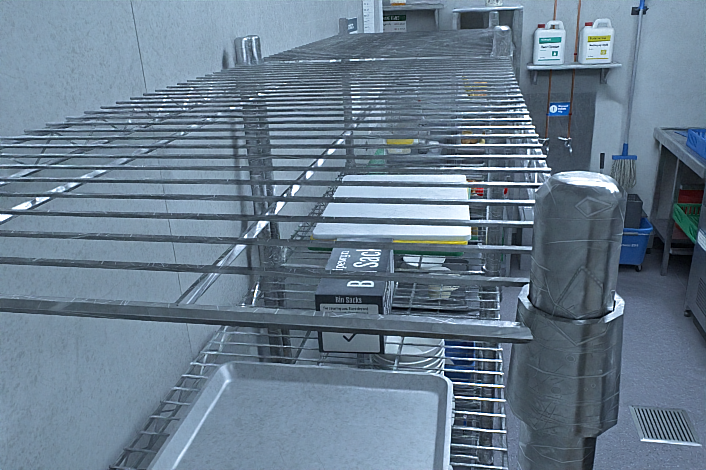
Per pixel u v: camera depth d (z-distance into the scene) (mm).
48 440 578
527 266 4171
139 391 734
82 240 619
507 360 3184
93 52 628
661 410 2755
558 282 170
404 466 615
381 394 728
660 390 2892
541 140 4278
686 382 2940
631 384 2945
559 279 170
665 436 2594
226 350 989
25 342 544
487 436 1108
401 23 4166
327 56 1007
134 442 676
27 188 541
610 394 180
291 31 1279
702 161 3305
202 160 883
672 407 2772
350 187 1405
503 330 181
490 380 1063
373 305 783
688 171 4170
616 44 3961
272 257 1066
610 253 166
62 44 581
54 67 571
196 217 280
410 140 3763
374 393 730
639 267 4066
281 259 1116
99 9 636
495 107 505
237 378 769
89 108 624
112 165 375
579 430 180
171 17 784
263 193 1017
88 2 618
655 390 2893
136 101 626
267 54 1139
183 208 830
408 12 4133
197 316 200
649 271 4087
